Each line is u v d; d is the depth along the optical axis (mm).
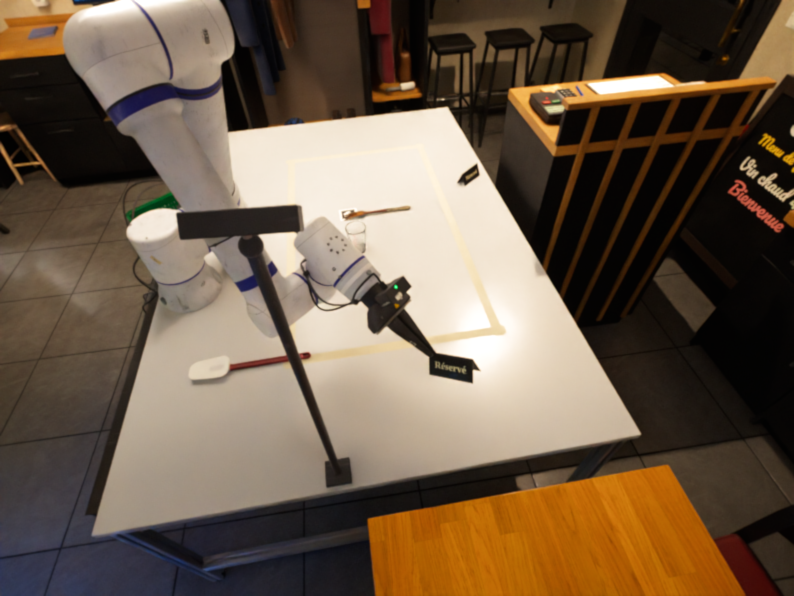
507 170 1768
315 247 901
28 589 1487
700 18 2191
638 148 1380
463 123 3702
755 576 1046
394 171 1861
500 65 3545
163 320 1331
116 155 3083
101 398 1994
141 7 727
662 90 1253
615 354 2041
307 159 1961
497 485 1657
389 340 1243
